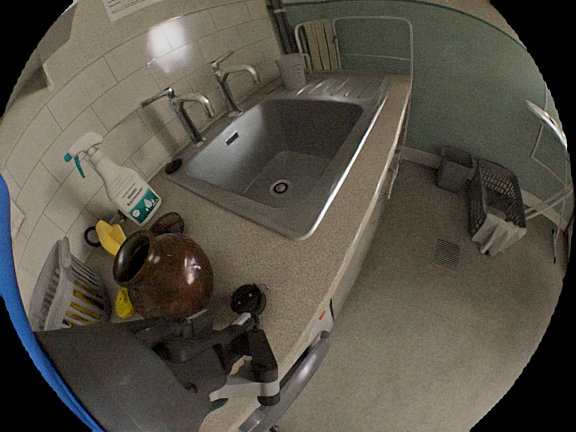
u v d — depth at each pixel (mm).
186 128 522
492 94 654
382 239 1157
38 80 152
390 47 909
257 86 788
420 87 996
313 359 409
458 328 686
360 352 809
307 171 727
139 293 182
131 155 483
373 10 759
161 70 454
